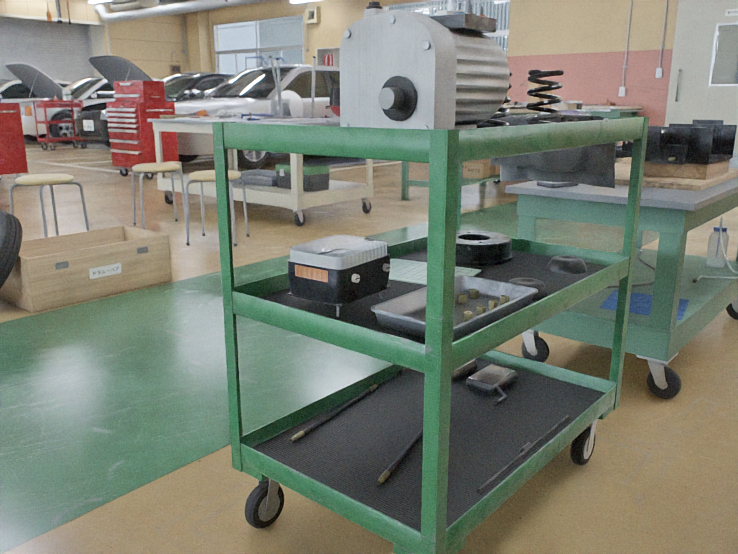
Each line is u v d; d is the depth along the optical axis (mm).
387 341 1063
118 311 2919
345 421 1555
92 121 11171
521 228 2216
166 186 5735
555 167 1740
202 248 4150
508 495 1272
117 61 11268
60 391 2122
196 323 2762
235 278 3452
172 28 22245
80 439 1823
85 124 11338
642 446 1785
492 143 1011
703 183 2097
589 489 1589
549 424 1539
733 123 8200
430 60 985
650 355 2015
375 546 1388
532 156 1779
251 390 2128
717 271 2641
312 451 1423
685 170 2221
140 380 2204
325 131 1060
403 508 1225
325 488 1236
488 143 1002
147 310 2933
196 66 22728
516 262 1666
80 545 1393
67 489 1590
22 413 1974
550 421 1553
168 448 1776
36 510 1509
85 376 2237
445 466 1062
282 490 1464
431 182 946
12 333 2648
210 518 1482
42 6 19024
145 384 2173
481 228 4766
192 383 2181
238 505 1529
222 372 2268
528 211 2182
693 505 1526
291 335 2621
